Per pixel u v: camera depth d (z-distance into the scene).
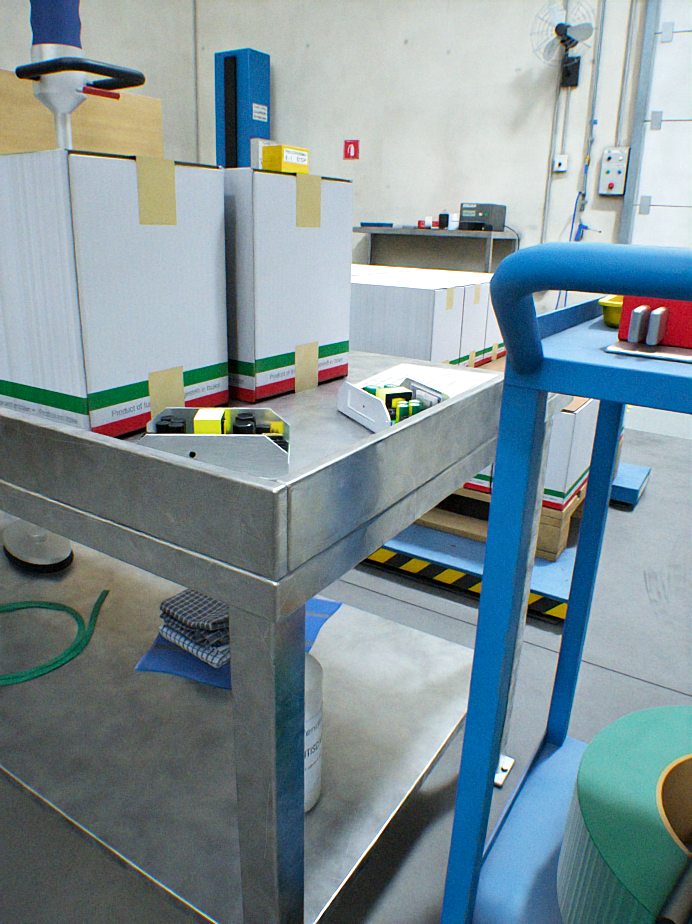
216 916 0.662
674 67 4.322
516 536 0.519
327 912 0.678
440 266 5.682
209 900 0.678
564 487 1.690
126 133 2.750
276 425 0.621
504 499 0.516
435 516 1.962
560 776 0.932
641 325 0.479
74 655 1.064
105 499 0.469
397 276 2.141
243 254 0.740
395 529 0.529
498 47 4.951
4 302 0.630
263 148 2.608
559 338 0.553
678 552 2.016
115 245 0.595
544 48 4.554
